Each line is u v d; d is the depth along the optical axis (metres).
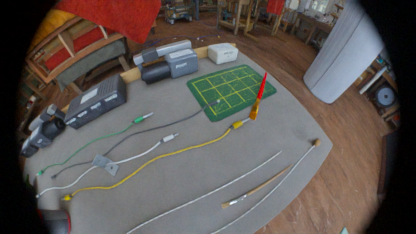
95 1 0.412
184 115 0.287
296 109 0.305
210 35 1.987
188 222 0.165
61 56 0.630
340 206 0.478
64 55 0.651
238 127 0.271
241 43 1.821
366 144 0.750
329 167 0.683
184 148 0.243
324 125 0.917
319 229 0.428
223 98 0.315
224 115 0.285
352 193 0.504
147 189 0.193
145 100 0.315
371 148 0.708
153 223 0.158
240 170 0.219
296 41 2.452
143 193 0.188
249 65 0.418
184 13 2.868
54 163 0.184
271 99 0.322
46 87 1.512
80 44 0.714
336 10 1.248
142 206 0.174
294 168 0.214
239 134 0.261
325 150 0.231
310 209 0.531
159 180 0.205
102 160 0.197
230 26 2.022
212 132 0.263
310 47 2.390
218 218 0.170
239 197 0.187
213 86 0.340
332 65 0.784
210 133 0.262
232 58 0.412
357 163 0.648
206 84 0.345
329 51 0.766
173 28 2.413
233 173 0.216
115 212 0.158
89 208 0.149
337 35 0.598
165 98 0.318
